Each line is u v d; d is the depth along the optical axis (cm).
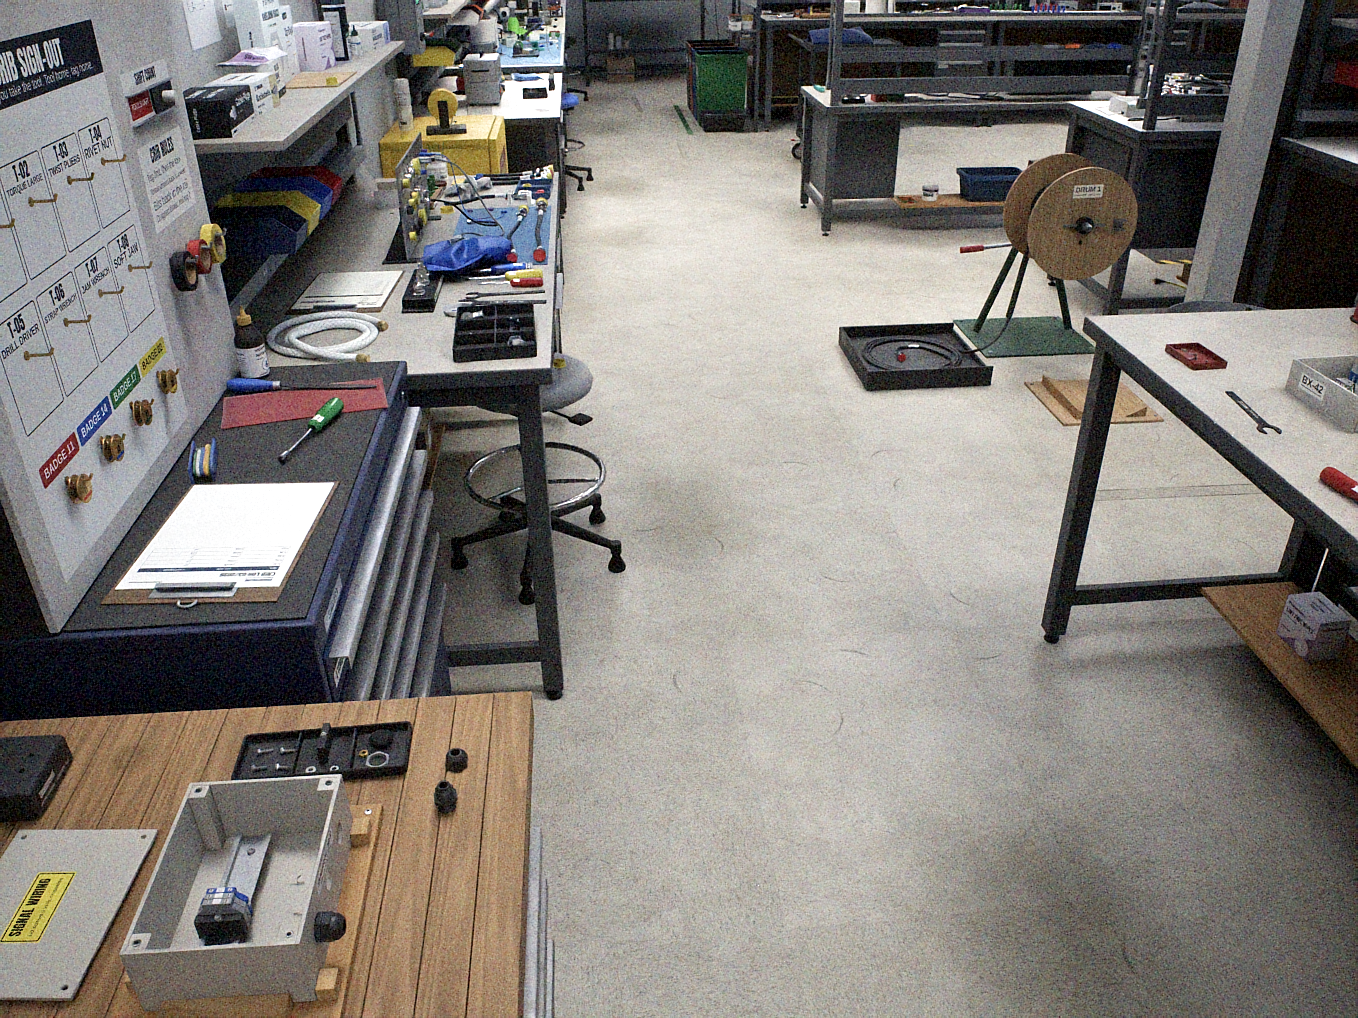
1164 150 461.3
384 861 106.0
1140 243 481.9
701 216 664.3
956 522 336.6
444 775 116.5
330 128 322.7
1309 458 179.6
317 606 133.5
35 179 127.3
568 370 294.8
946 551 321.8
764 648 281.3
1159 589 276.4
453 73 626.1
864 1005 189.4
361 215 327.3
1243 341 227.5
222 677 133.3
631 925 205.3
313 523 150.0
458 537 314.3
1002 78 584.6
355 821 107.0
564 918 206.9
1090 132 494.8
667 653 279.9
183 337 173.3
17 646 127.9
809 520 338.7
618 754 247.0
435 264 272.6
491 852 106.9
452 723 124.0
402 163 277.4
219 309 191.0
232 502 155.2
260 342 193.9
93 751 120.0
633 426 400.4
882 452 379.5
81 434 136.6
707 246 606.5
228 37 252.5
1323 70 408.2
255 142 197.7
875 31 939.8
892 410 410.4
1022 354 456.8
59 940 96.4
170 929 95.5
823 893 211.4
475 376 217.3
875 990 192.0
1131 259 579.7
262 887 101.1
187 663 131.8
